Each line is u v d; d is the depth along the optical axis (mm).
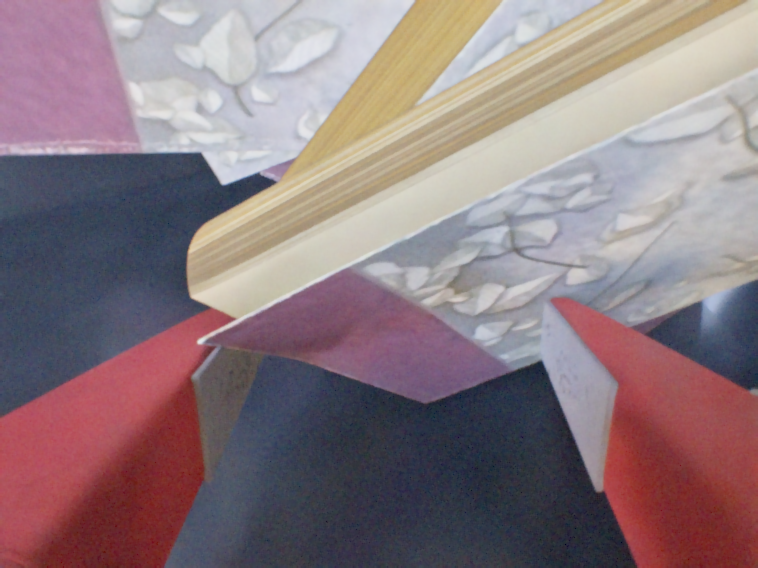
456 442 189
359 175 95
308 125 138
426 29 104
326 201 96
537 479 185
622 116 86
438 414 198
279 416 181
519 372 227
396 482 171
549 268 118
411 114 98
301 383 194
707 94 74
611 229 108
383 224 96
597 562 165
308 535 151
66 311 196
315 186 99
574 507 179
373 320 118
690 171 94
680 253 128
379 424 188
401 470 175
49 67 114
